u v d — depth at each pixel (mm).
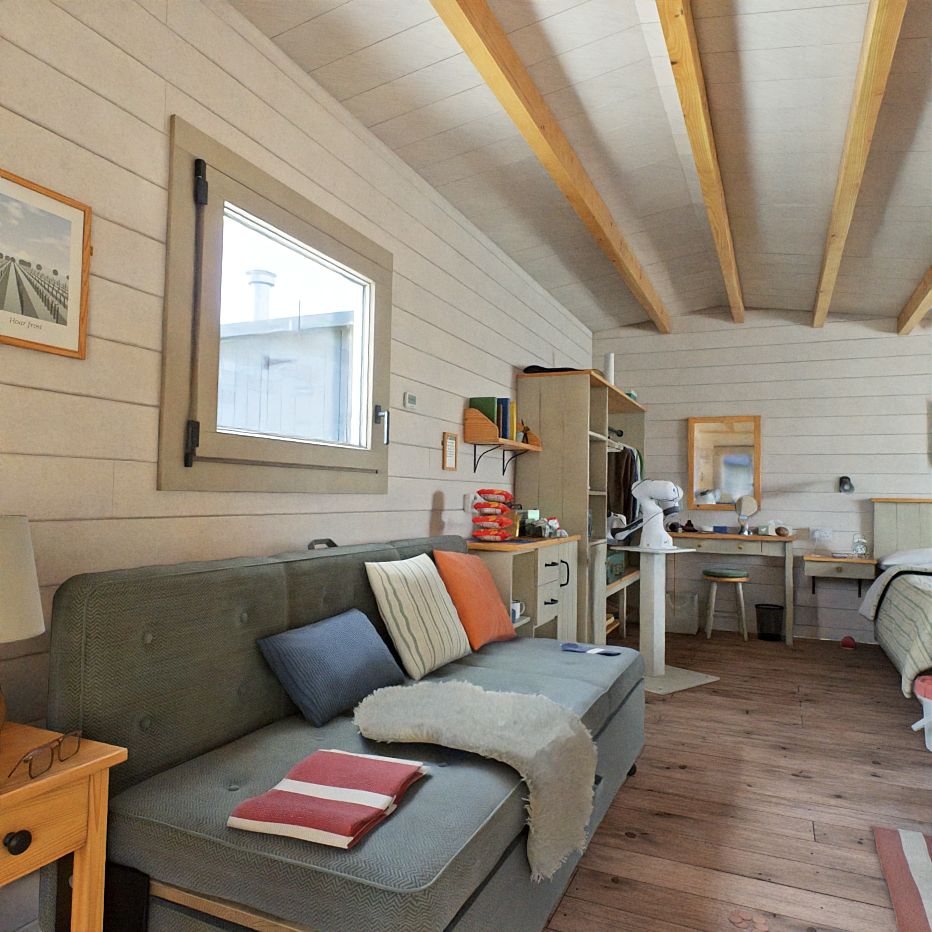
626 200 3560
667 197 3576
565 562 3670
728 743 2922
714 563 5511
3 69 1436
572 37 2321
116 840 1273
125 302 1704
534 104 2535
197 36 1915
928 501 4901
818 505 5231
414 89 2504
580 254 4214
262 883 1135
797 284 4727
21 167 1471
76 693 1361
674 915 1708
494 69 2222
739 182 3332
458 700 1743
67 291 1555
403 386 2968
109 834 1280
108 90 1662
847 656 4610
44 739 1260
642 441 5759
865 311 5082
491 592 2800
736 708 3413
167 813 1271
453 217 3428
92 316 1622
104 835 1206
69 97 1570
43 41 1515
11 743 1238
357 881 1083
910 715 3353
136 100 1734
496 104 2644
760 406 5427
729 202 3583
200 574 1636
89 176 1616
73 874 1189
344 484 2532
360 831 1194
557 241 3985
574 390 4096
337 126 2526
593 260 4334
